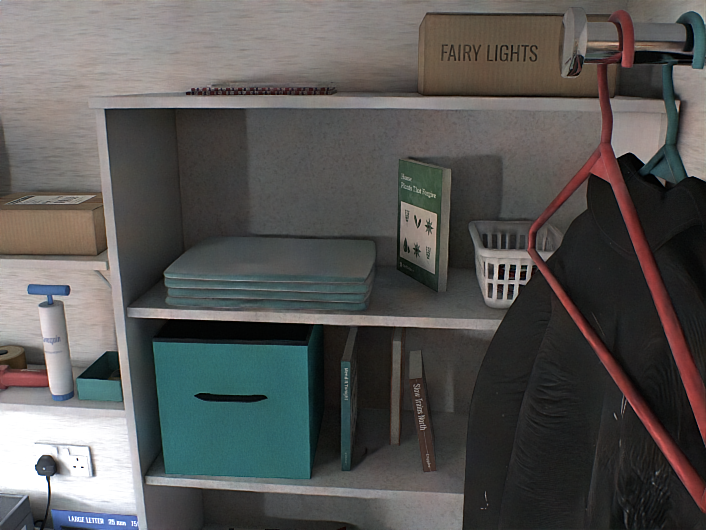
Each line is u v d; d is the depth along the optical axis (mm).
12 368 1488
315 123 1337
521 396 720
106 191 1076
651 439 340
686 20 386
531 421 568
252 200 1391
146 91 1376
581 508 547
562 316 531
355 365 1318
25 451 1649
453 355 1447
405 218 1315
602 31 386
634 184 442
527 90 1017
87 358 1560
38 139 1424
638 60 391
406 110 1314
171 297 1150
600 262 476
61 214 1226
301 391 1180
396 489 1200
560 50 413
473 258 1385
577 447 536
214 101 1003
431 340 1442
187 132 1364
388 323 1109
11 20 1359
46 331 1348
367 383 1483
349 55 1322
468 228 1305
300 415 1193
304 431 1201
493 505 774
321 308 1129
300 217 1393
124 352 1153
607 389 414
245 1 1310
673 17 1021
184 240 1429
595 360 501
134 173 1162
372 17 1298
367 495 1204
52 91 1393
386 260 1402
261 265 1164
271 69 1342
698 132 926
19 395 1417
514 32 995
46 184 1450
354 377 1300
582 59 384
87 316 1530
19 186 1457
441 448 1335
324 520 1593
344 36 1313
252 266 1160
